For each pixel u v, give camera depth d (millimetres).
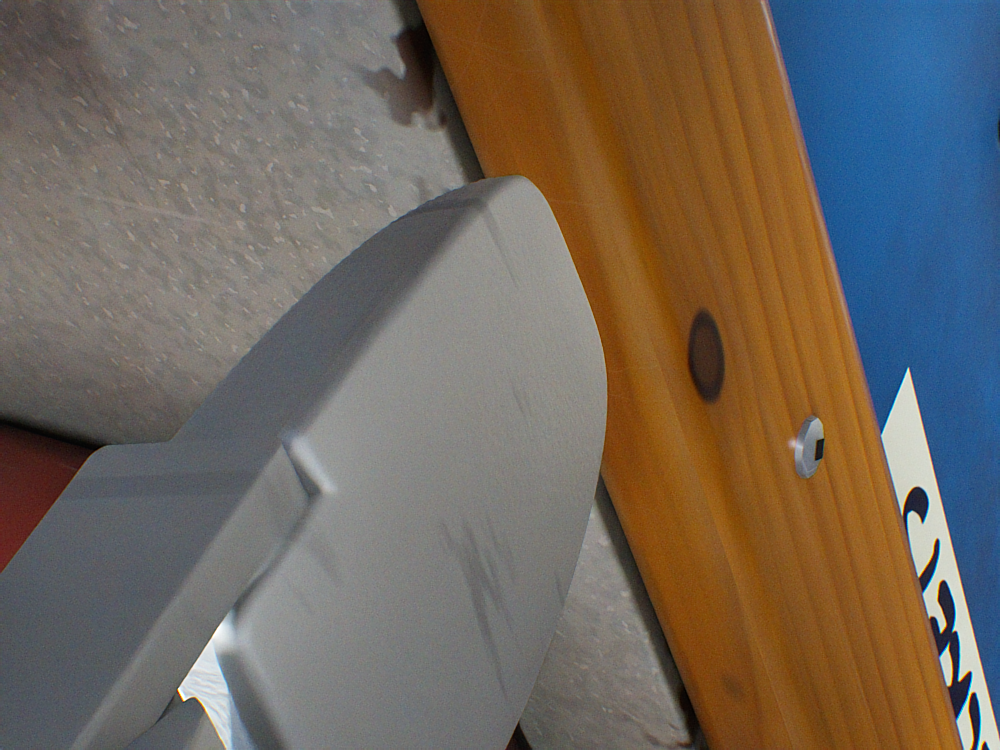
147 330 308
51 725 111
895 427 378
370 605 125
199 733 106
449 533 132
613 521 292
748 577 288
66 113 277
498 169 244
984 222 402
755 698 303
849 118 343
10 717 113
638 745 329
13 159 291
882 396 372
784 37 320
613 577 297
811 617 305
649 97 244
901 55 357
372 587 125
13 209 301
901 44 357
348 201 262
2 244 309
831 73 335
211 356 305
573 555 146
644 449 271
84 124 277
